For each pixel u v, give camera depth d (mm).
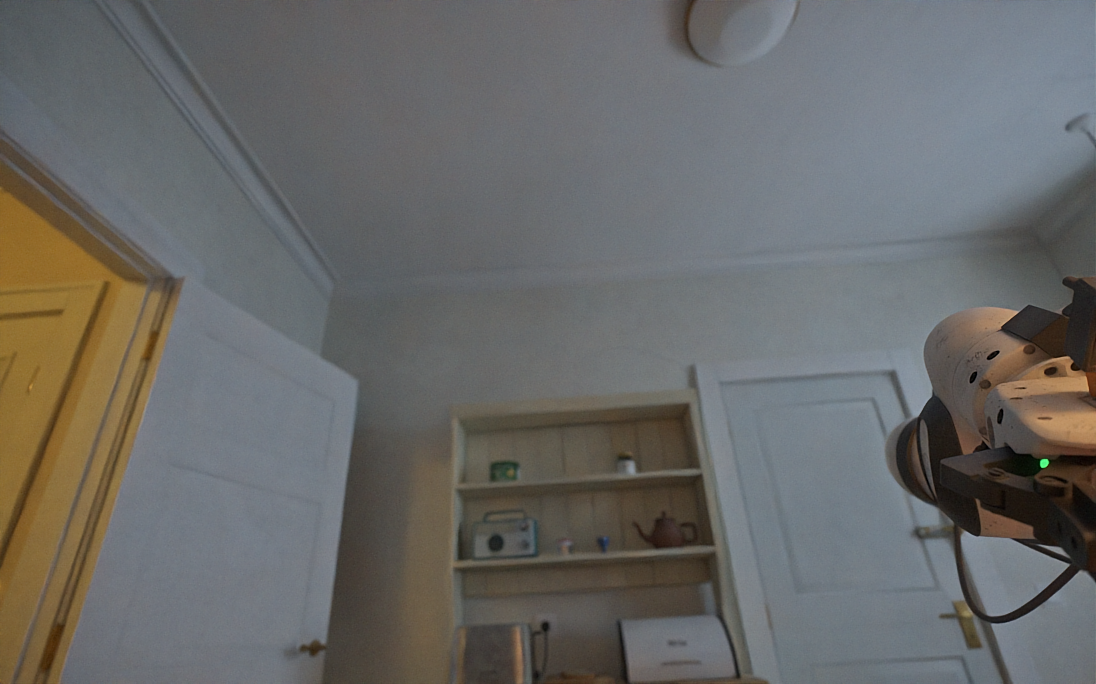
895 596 2139
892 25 1793
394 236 2603
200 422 1705
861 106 2072
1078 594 2103
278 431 1990
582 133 2121
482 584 2216
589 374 2653
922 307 2712
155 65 1735
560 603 2198
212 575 1638
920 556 2203
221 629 1632
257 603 1768
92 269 1942
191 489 1626
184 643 1520
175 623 1507
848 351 2627
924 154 2303
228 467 1756
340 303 2932
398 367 2733
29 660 1261
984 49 1886
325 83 1880
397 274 2873
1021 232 2807
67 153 1400
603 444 2454
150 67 1724
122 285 1759
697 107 2040
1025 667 1988
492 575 2230
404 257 2749
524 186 2355
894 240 2800
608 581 2193
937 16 1774
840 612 2126
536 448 2464
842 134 2187
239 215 2173
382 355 2770
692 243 2761
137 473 1482
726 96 2004
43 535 1393
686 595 2183
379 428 2590
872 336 2655
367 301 2927
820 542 2247
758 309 2762
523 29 1746
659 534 2103
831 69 1926
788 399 2536
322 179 2265
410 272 2863
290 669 1836
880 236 2785
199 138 1961
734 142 2196
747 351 2659
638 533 2152
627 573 2203
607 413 2398
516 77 1895
